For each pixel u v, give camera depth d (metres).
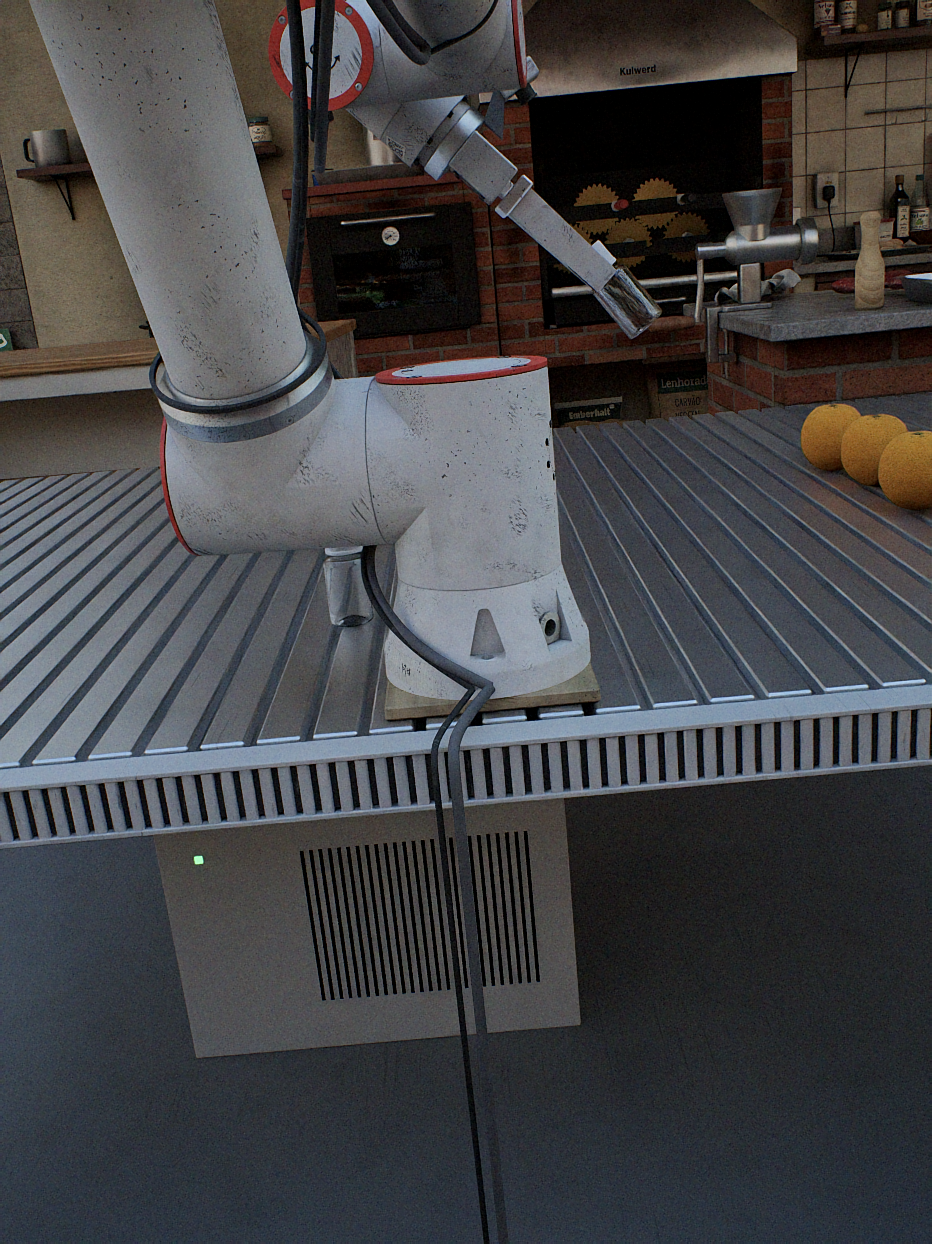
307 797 0.771
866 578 1.027
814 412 1.406
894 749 0.768
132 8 0.581
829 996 1.348
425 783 0.769
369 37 0.872
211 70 0.623
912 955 1.406
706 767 0.768
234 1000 1.324
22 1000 1.490
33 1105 1.298
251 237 0.686
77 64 0.602
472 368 0.783
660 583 1.049
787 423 1.788
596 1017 1.351
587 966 1.446
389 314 4.007
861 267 2.097
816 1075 1.227
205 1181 1.166
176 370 0.740
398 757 0.763
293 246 0.776
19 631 1.108
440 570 0.790
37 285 4.582
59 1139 1.242
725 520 1.244
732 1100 1.204
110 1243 1.102
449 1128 1.204
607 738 0.761
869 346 2.105
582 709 0.793
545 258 4.012
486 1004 1.329
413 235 3.931
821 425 1.390
